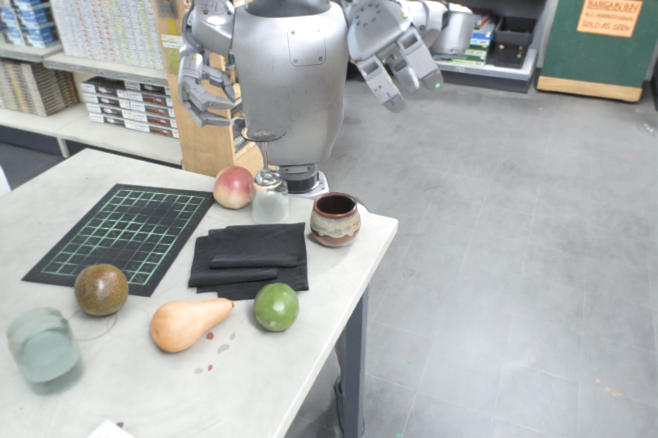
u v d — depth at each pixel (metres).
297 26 0.899
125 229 0.938
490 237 2.235
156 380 0.671
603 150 2.866
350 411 1.231
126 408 0.637
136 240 0.910
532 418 1.520
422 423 1.512
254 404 0.640
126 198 1.022
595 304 1.897
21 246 0.906
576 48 3.329
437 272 2.053
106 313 0.735
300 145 1.018
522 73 3.470
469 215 2.372
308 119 0.985
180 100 1.004
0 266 0.863
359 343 1.089
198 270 0.833
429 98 3.503
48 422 0.623
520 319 1.842
